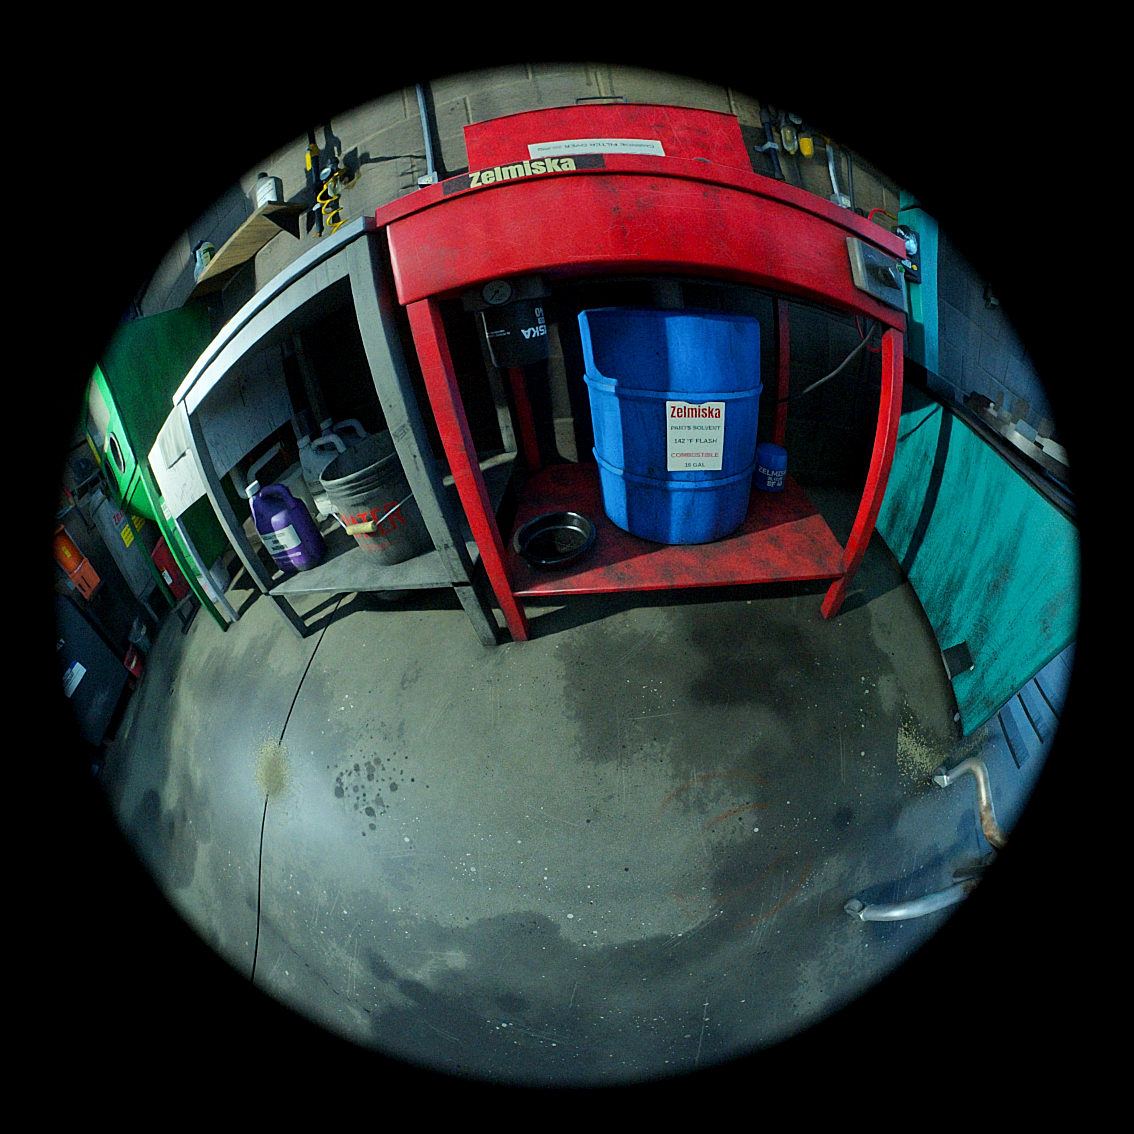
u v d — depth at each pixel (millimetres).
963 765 211
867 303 234
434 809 551
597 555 763
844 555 618
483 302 400
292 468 1051
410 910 377
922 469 558
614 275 374
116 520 626
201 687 778
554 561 700
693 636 764
